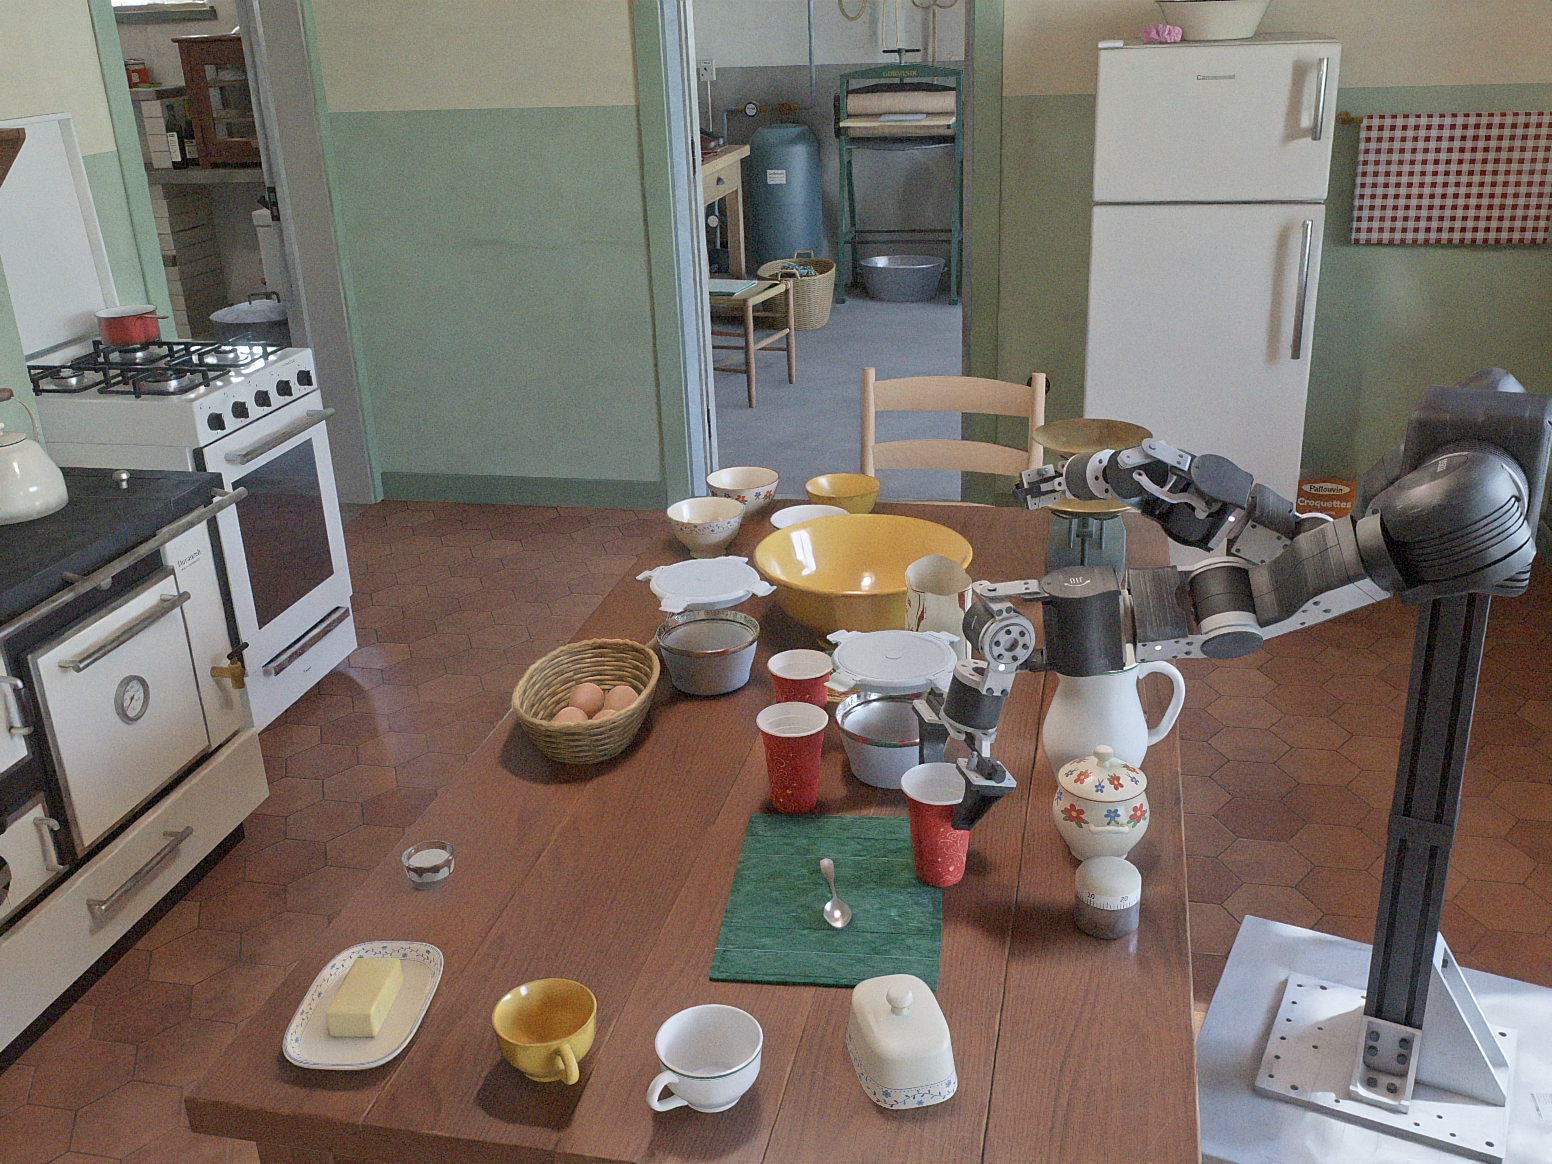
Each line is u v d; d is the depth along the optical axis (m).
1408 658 3.669
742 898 1.498
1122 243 3.703
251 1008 2.572
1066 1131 1.185
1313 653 3.717
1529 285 4.089
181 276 7.320
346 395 4.975
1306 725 3.370
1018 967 1.383
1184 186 3.619
